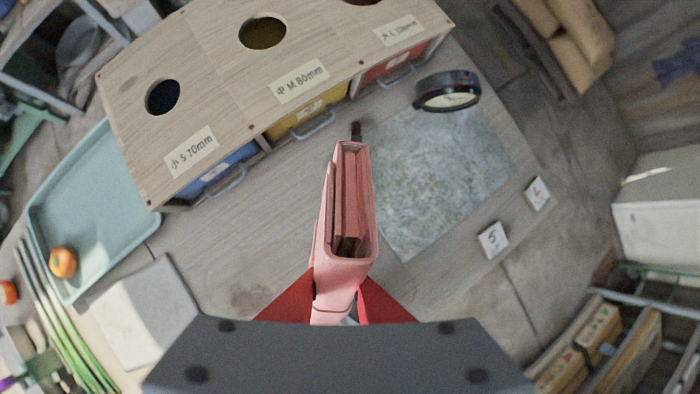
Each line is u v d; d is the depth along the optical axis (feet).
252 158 1.677
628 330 3.757
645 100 4.287
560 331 4.621
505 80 4.800
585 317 4.220
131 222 1.580
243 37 1.705
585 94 5.088
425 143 1.823
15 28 1.544
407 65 1.822
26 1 1.512
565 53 4.271
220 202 1.672
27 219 1.341
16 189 3.558
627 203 4.341
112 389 1.397
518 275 4.565
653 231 3.815
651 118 4.341
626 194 4.580
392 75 1.805
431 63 1.880
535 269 4.615
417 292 1.762
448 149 1.838
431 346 0.256
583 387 3.668
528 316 4.546
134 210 1.588
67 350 1.404
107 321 1.494
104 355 1.475
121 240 1.562
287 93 1.286
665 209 3.350
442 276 1.786
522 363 4.483
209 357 0.220
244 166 1.584
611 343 3.752
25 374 0.918
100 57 3.443
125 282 1.540
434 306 1.768
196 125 1.232
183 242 1.628
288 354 0.241
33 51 2.873
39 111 2.995
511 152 1.903
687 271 3.023
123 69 1.200
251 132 1.259
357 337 0.277
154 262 1.579
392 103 1.826
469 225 1.828
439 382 0.201
